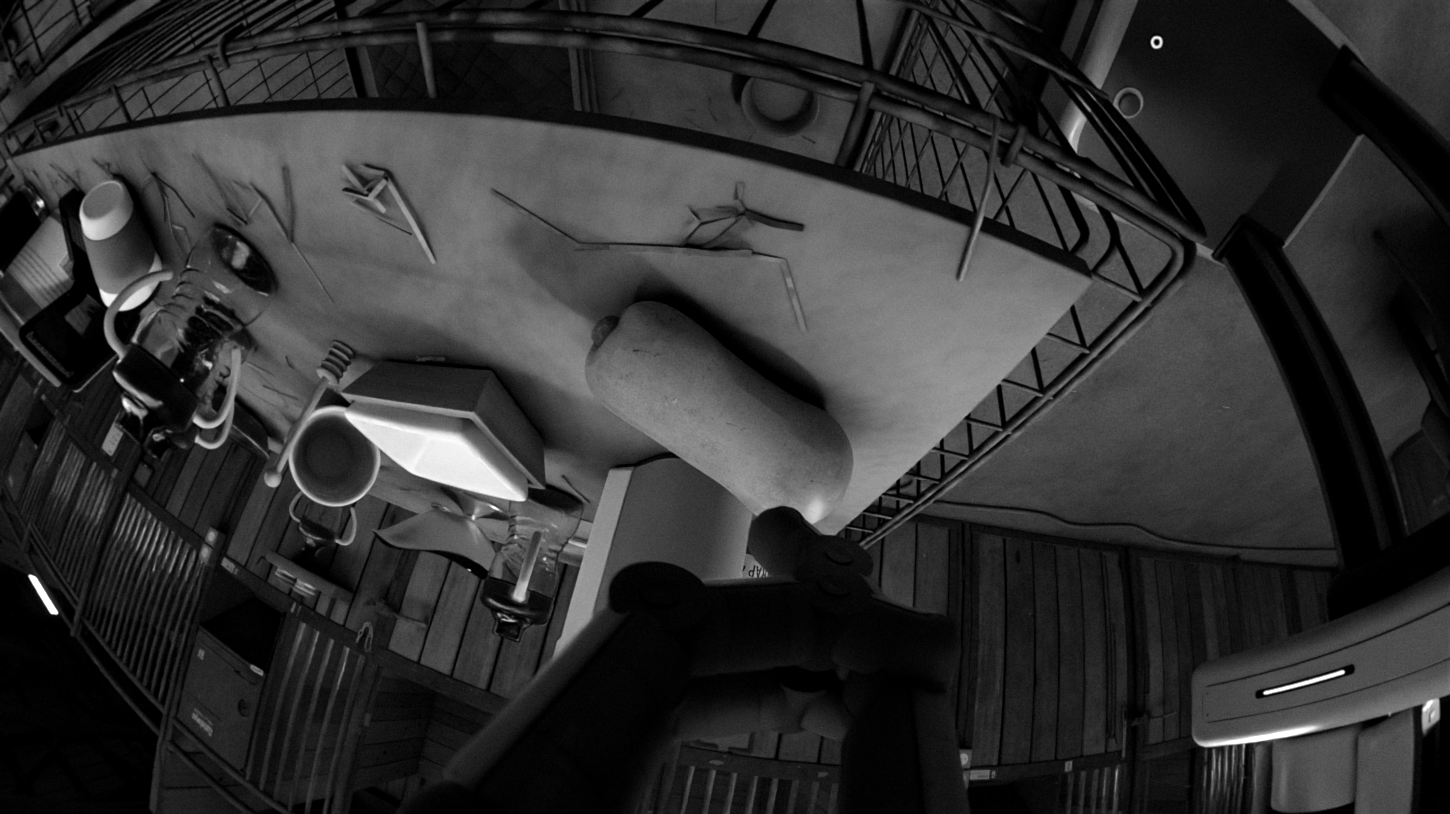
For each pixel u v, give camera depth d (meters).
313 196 0.173
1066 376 0.211
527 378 0.274
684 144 0.142
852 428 0.256
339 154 0.153
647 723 0.060
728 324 0.207
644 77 0.831
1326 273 0.701
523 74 0.770
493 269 0.201
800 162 0.146
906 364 0.207
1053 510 2.047
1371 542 0.246
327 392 0.367
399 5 0.633
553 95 0.797
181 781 0.977
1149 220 0.136
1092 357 0.196
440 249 0.195
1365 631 0.141
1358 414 0.319
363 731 1.363
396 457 0.307
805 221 0.158
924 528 2.240
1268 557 2.269
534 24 0.123
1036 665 1.919
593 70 0.827
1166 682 1.817
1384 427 0.980
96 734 1.164
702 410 0.188
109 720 1.478
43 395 1.473
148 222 0.195
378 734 3.046
